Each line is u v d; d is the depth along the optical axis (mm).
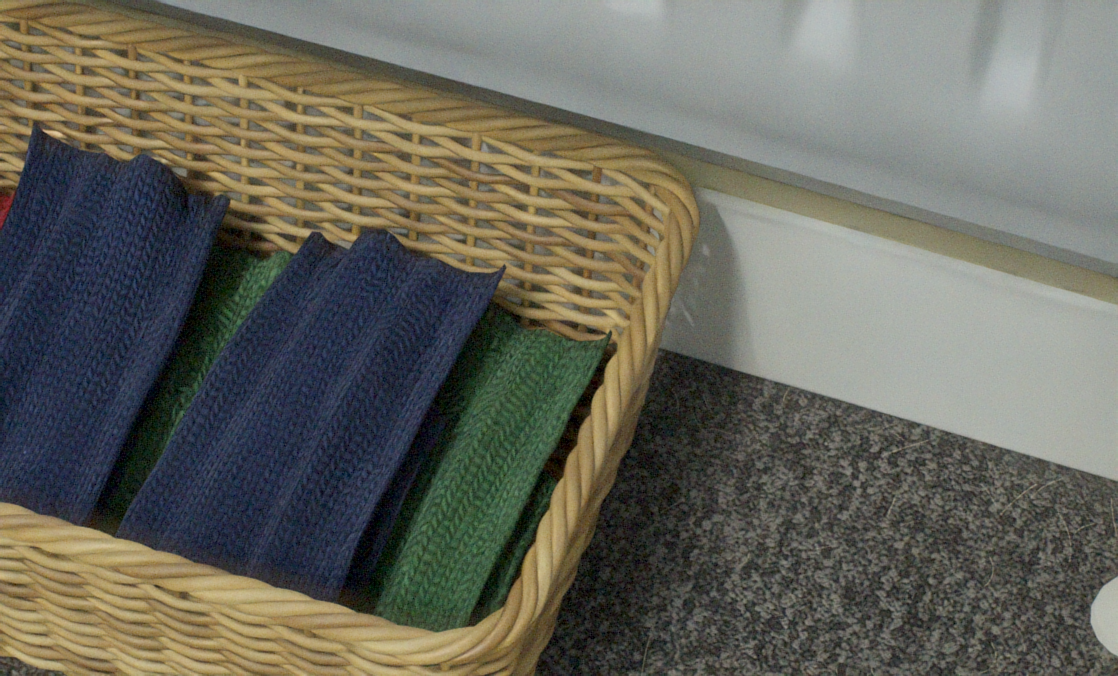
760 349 1045
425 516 966
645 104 834
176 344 999
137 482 982
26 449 960
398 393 979
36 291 980
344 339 984
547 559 861
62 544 864
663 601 995
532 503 989
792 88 800
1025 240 972
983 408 1024
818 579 1002
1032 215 810
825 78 792
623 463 1034
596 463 888
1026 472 1033
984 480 1031
